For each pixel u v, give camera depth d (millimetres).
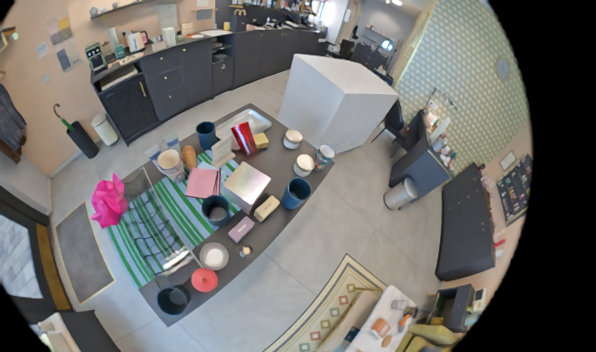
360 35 3966
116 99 1144
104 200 412
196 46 1429
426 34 932
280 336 674
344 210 1362
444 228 1064
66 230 833
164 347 500
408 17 2302
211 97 2137
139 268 351
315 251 1123
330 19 3105
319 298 869
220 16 1714
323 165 612
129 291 735
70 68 809
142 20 1111
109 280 731
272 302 862
